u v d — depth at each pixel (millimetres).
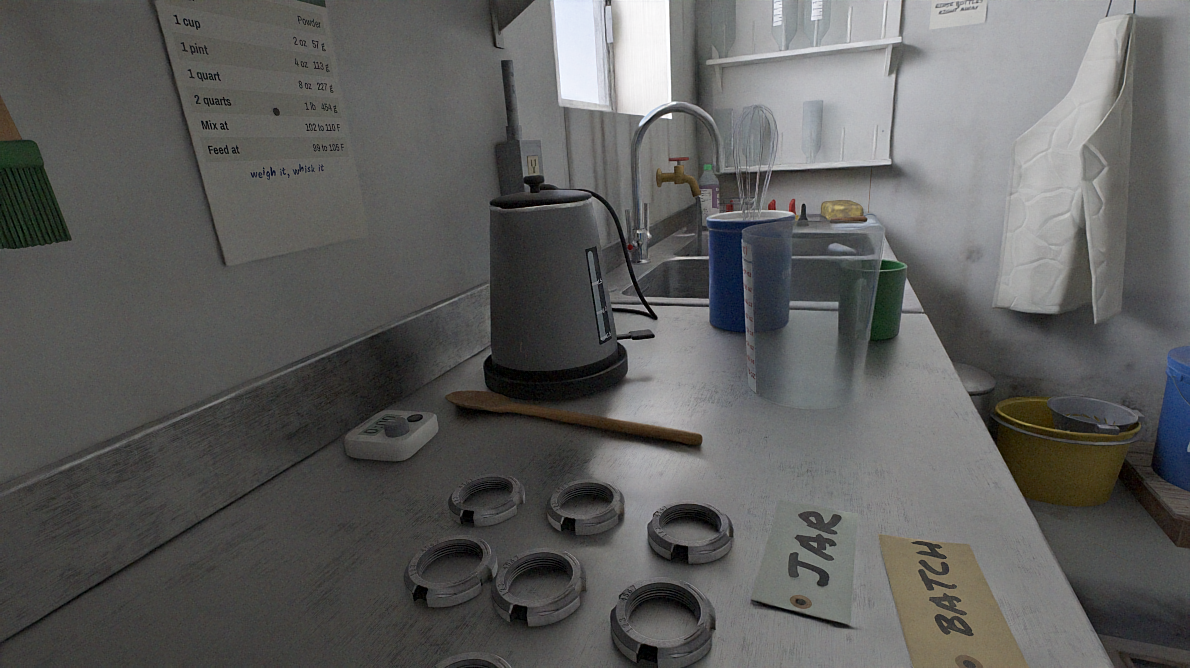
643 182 1578
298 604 368
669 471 490
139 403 433
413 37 692
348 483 506
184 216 456
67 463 380
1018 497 425
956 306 2046
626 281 1220
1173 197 1747
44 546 369
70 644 348
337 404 588
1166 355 1874
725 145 2141
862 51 1900
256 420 504
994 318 2016
